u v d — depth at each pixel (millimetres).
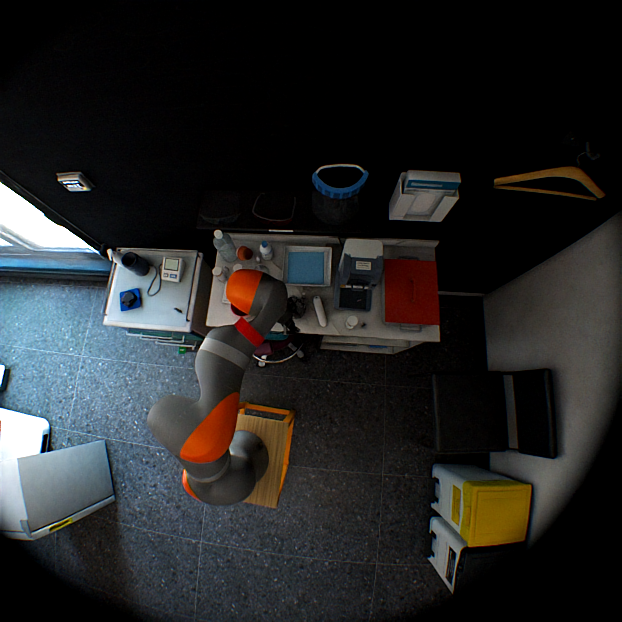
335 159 1023
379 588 1821
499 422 1622
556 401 1370
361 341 1831
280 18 604
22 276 2796
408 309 1351
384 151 963
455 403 1681
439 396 1702
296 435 2178
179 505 2112
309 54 681
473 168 979
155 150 1049
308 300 1524
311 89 775
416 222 1348
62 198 1395
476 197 1124
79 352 2525
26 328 2646
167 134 972
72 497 1763
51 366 2516
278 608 1844
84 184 1226
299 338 2373
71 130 963
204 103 845
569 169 827
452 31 576
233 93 807
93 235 1785
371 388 2216
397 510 1964
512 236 1357
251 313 882
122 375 2432
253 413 2251
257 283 855
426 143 906
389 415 2151
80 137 996
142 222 1582
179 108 867
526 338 1670
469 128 825
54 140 1010
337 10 576
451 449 1613
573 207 1076
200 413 721
